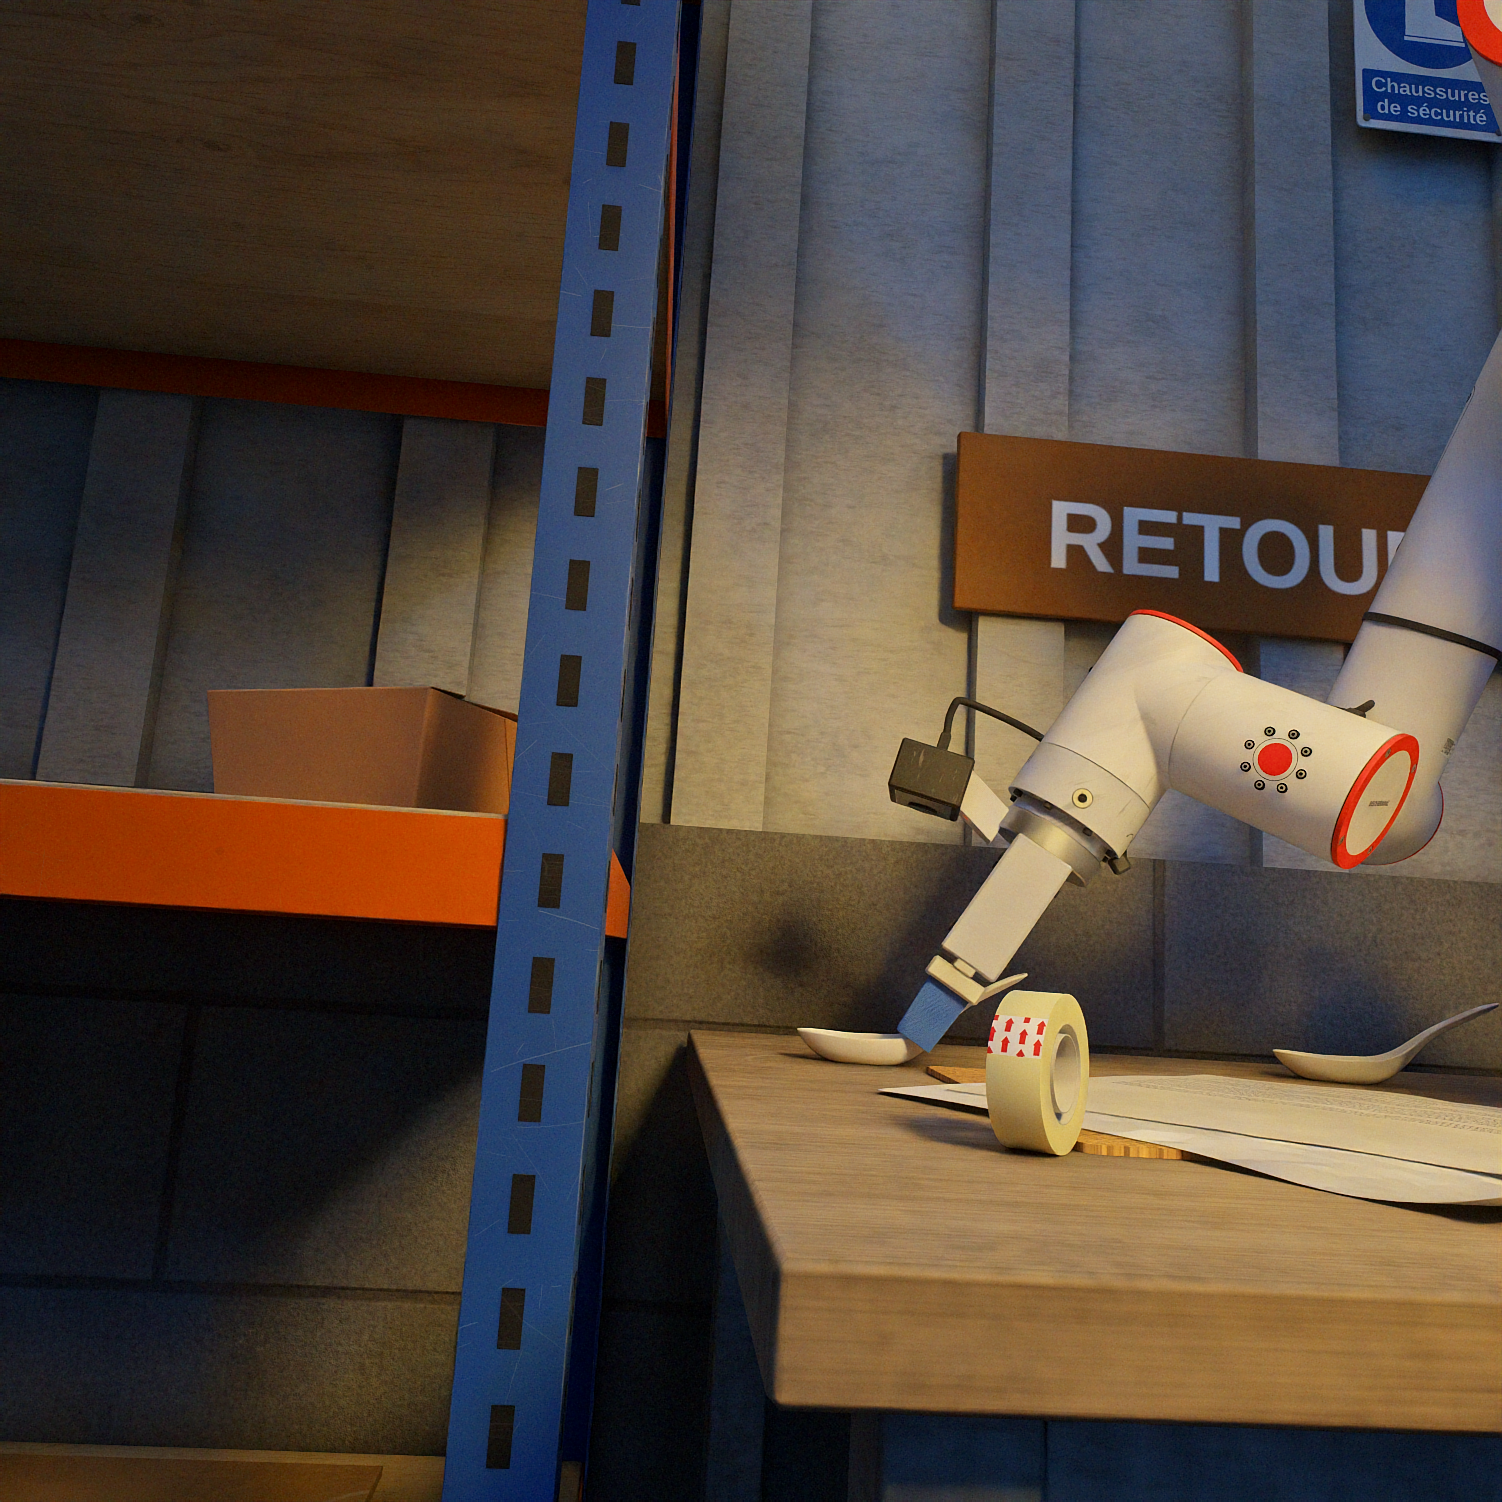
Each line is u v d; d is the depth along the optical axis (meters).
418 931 0.904
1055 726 0.708
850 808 0.968
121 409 0.954
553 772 0.429
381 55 0.613
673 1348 0.869
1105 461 1.000
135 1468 0.735
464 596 0.950
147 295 0.867
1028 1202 0.314
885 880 0.939
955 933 0.669
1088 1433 0.271
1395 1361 0.245
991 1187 0.332
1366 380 1.071
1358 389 1.068
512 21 0.585
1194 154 1.096
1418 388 1.073
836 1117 0.455
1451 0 1.116
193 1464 0.745
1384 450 1.060
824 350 1.034
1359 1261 0.271
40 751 0.904
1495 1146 0.458
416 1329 0.858
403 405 0.966
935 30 1.096
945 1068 0.658
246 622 0.955
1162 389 1.053
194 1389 0.840
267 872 0.418
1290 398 1.037
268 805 0.422
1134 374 1.053
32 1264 0.845
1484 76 0.570
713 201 1.049
